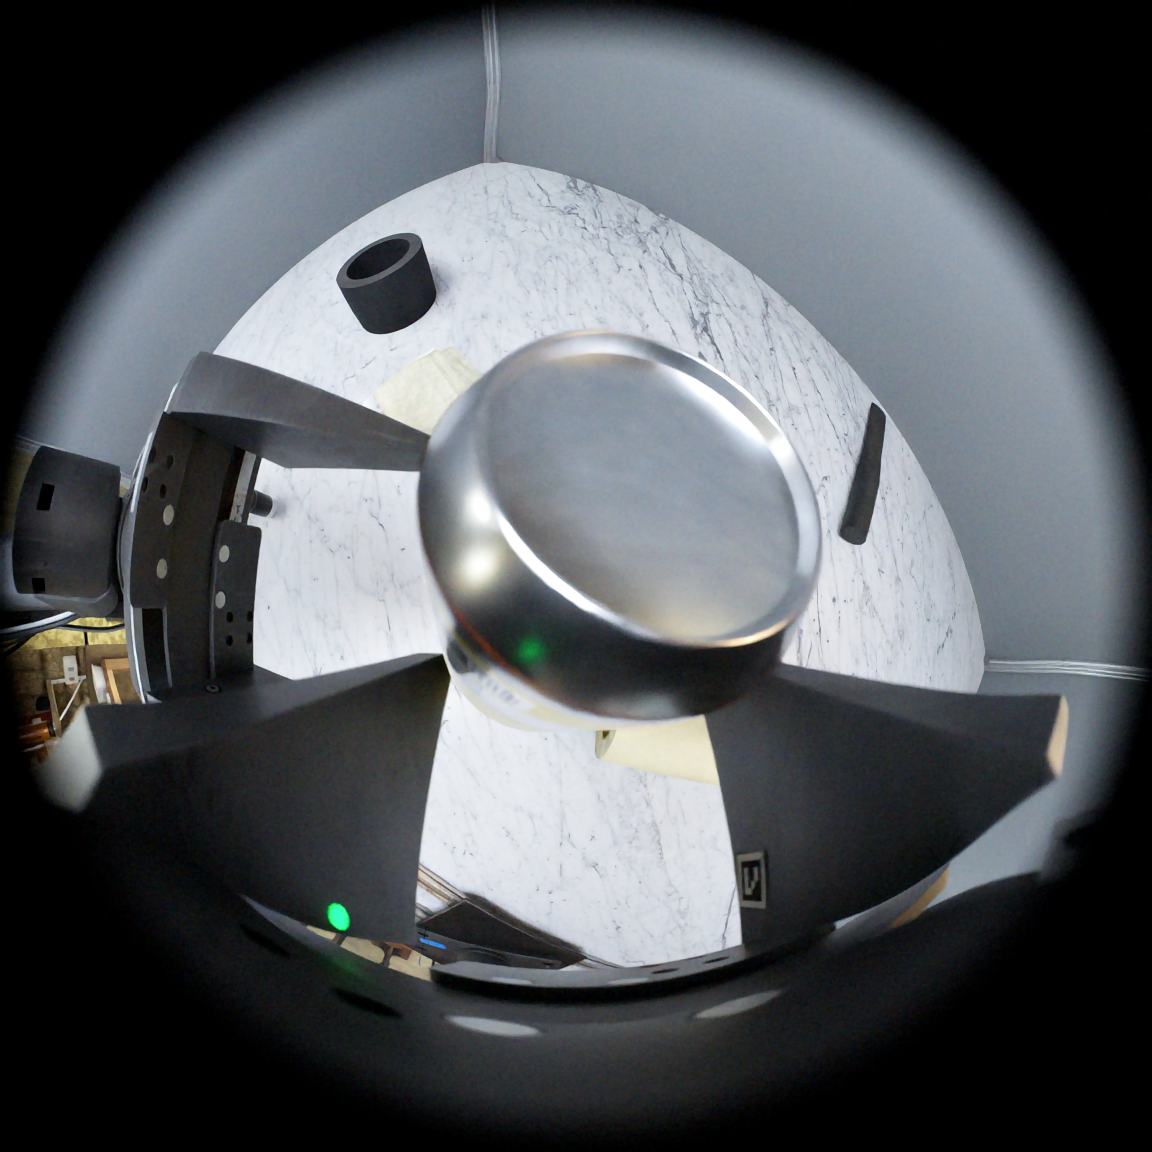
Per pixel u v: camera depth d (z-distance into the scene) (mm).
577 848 341
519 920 328
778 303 399
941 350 216
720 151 171
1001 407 140
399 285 284
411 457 99
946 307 129
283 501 334
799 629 372
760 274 392
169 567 60
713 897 348
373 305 293
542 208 380
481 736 340
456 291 362
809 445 386
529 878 334
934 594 398
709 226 367
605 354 58
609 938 335
